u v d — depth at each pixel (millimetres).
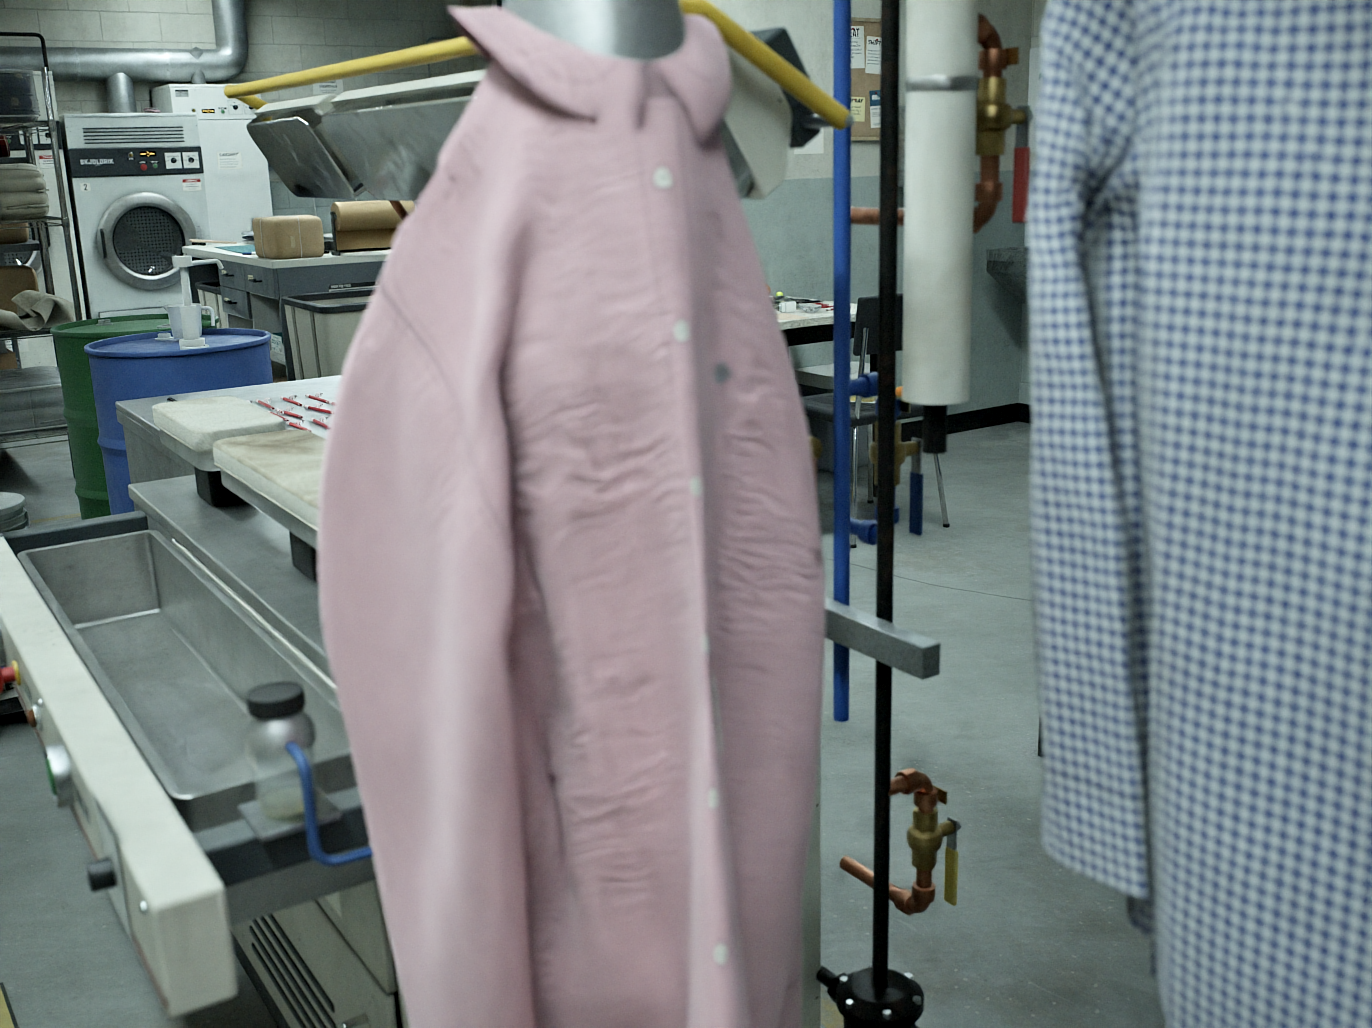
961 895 2433
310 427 2667
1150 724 755
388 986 1470
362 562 858
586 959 871
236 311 6849
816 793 1769
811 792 897
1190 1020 763
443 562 803
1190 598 717
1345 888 676
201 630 1894
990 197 1440
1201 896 740
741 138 1210
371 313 816
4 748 3160
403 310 803
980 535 4688
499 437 767
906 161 1398
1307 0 633
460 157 782
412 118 1648
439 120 1590
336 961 1624
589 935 863
